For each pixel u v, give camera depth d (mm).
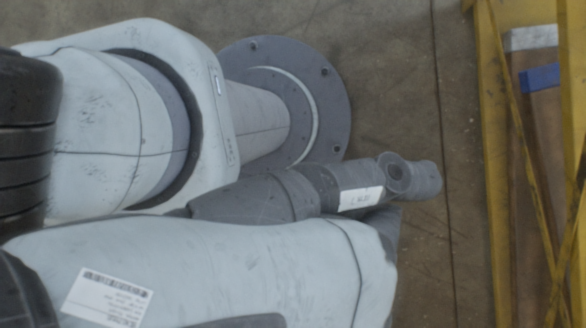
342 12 1114
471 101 1087
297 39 1143
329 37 1128
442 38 1080
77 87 266
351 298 108
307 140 1031
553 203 888
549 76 860
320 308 103
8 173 203
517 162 932
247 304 92
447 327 1170
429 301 1169
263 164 1057
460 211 1126
